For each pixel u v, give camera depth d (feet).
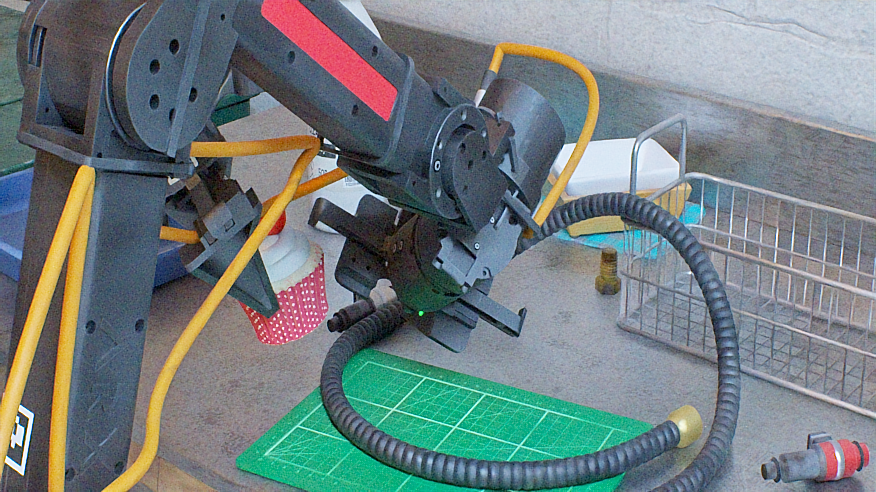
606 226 4.164
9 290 3.881
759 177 4.247
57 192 2.166
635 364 3.490
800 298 3.820
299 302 3.221
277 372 3.459
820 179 4.112
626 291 3.616
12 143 4.964
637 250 4.086
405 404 3.292
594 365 3.486
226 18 2.189
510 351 3.553
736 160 4.288
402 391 3.347
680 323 3.689
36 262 2.194
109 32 2.088
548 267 4.005
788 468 2.966
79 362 2.153
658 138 4.461
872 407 3.298
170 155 2.142
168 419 3.260
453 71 4.983
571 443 3.136
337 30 2.475
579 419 3.229
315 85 2.457
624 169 4.372
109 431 2.226
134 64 2.062
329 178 3.088
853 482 3.016
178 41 2.121
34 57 2.191
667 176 4.152
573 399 3.336
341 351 3.411
